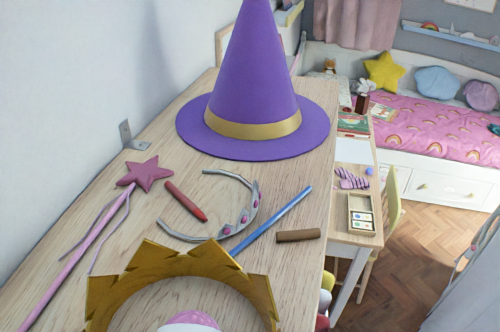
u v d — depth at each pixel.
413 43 2.433
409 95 2.515
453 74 2.437
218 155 0.463
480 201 2.054
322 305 0.606
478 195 2.031
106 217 0.348
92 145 0.405
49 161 0.329
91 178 0.414
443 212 2.129
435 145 1.919
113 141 0.453
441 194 2.114
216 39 0.771
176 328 0.212
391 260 1.797
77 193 0.388
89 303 0.227
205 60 0.744
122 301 0.271
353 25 1.817
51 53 0.298
